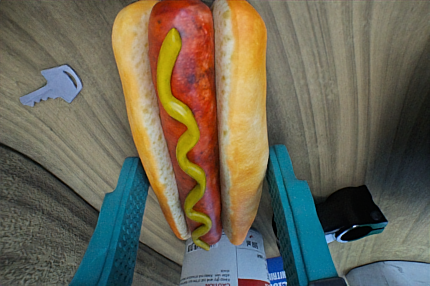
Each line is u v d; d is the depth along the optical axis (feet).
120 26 0.175
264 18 0.286
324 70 0.337
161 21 0.167
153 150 0.268
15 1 0.267
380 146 0.454
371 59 0.316
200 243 0.405
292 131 0.426
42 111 0.385
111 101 0.377
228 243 0.591
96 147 0.455
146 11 0.186
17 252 0.419
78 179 0.539
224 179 0.300
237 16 0.165
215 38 0.203
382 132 0.425
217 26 0.190
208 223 0.344
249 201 0.344
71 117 0.397
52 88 0.344
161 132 0.273
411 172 0.524
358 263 1.118
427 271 1.015
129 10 0.175
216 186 0.337
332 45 0.306
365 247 0.928
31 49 0.304
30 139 0.438
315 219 0.244
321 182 0.537
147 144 0.260
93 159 0.482
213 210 0.356
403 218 0.717
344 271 1.236
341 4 0.264
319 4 0.265
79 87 0.346
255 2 0.269
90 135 0.431
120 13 0.176
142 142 0.260
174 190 0.338
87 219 0.586
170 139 0.265
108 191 0.569
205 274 0.516
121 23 0.175
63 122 0.405
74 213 0.548
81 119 0.402
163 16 0.164
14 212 0.427
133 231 0.292
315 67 0.335
